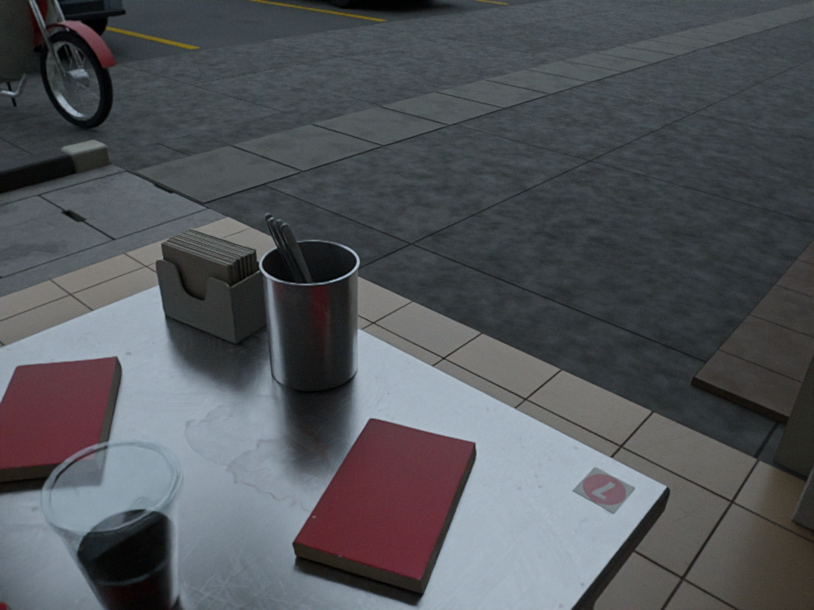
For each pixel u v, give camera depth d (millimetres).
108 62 3840
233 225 3007
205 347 875
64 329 899
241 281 858
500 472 701
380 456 690
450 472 674
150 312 942
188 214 3097
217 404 779
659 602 1443
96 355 852
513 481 690
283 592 571
